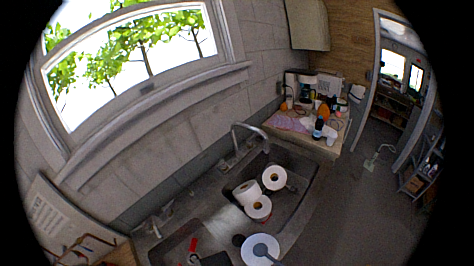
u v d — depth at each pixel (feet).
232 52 1.785
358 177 3.634
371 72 2.287
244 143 2.791
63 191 0.598
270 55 2.482
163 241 1.425
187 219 1.683
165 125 1.570
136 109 1.107
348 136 4.613
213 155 2.396
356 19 1.521
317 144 2.178
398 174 2.371
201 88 1.684
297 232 1.216
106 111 1.027
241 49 1.845
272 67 2.688
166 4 0.898
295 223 1.319
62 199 0.536
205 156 2.265
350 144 4.675
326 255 2.136
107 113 1.044
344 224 2.621
